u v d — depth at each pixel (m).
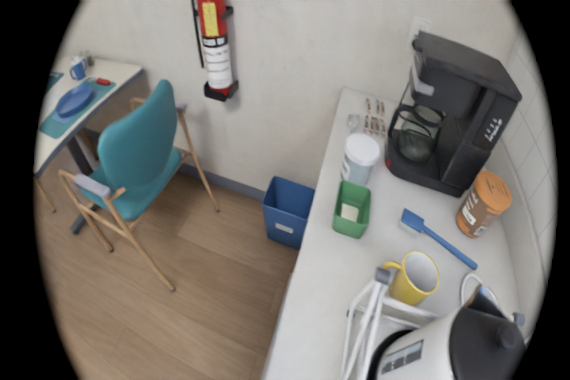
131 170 0.944
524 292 0.510
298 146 1.356
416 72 0.596
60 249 1.400
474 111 0.557
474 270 0.569
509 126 0.724
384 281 0.331
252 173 1.622
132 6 1.124
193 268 1.439
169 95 1.039
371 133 0.869
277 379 0.425
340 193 0.668
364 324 0.361
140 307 1.272
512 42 0.724
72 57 1.299
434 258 0.591
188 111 1.464
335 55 0.998
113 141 0.810
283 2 0.932
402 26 0.849
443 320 0.265
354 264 0.570
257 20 1.007
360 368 0.384
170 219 1.625
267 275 1.449
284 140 1.362
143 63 1.339
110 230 1.531
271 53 1.080
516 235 0.593
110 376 1.047
